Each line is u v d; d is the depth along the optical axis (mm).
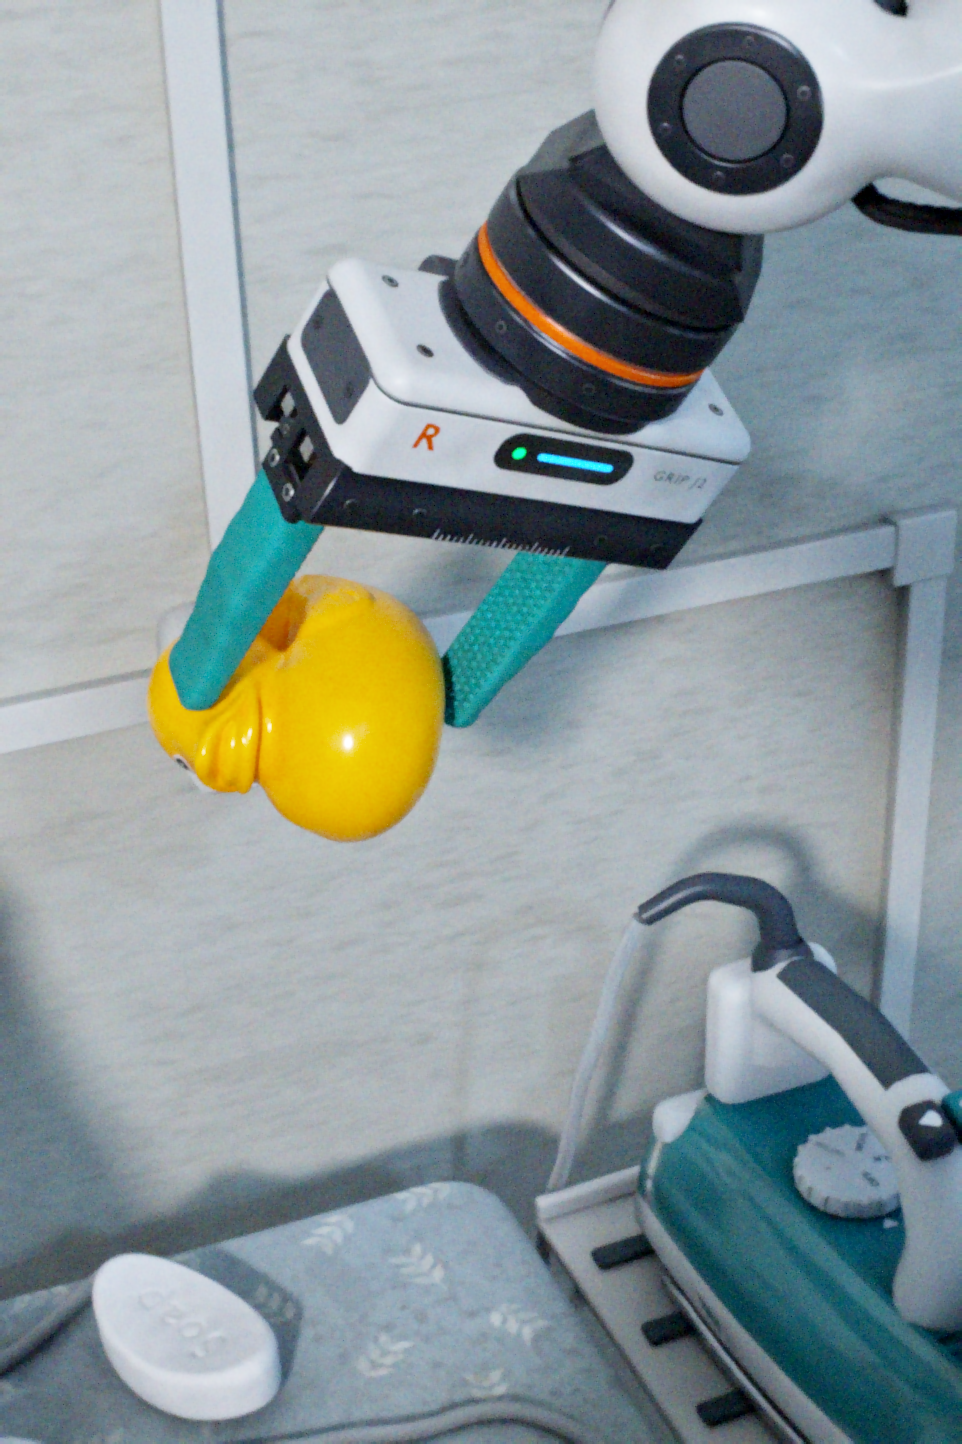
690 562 938
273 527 475
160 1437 734
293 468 468
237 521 489
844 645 1002
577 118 457
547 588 535
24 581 817
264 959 945
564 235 422
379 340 436
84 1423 741
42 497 804
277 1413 745
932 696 1024
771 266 892
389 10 773
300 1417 743
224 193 767
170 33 731
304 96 775
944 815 1081
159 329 793
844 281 910
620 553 507
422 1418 741
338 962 962
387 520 464
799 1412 729
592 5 805
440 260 490
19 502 801
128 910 904
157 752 875
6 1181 941
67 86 737
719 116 391
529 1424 736
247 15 752
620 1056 1062
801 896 1064
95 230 765
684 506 500
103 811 877
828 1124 794
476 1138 1047
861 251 907
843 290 912
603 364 439
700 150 397
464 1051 1018
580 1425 727
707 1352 793
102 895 895
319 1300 801
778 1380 739
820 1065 817
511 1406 737
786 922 775
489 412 446
